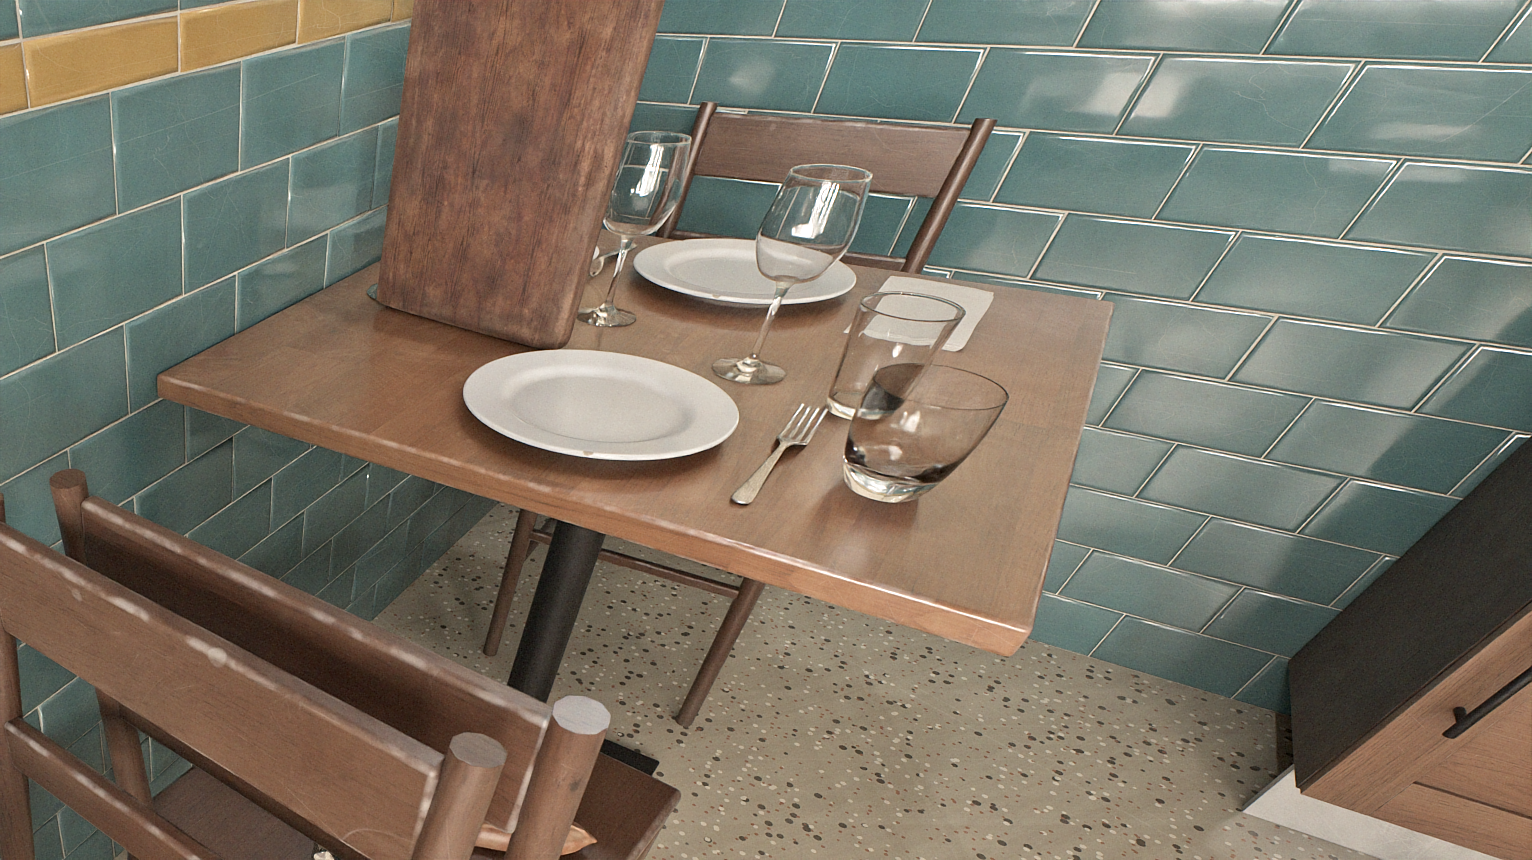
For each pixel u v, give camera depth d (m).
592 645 1.807
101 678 0.590
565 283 0.958
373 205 1.219
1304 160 1.257
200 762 0.717
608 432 0.844
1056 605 1.707
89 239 0.865
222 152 0.954
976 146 1.292
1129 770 1.510
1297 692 1.466
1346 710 1.323
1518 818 1.199
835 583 0.690
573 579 1.228
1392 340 1.294
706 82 1.615
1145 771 1.507
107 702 0.761
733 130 1.441
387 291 1.119
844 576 0.684
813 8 1.479
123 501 1.081
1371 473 1.373
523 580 1.980
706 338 1.024
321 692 0.462
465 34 0.911
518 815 0.487
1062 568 1.671
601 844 0.868
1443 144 1.182
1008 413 0.861
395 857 0.472
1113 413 1.516
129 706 0.584
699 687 1.567
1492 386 1.261
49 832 1.270
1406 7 1.146
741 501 0.758
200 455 1.164
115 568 0.628
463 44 0.917
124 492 1.072
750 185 1.655
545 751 0.441
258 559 1.398
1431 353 1.279
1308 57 1.212
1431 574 1.305
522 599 1.930
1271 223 1.305
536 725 0.444
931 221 1.355
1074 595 1.681
